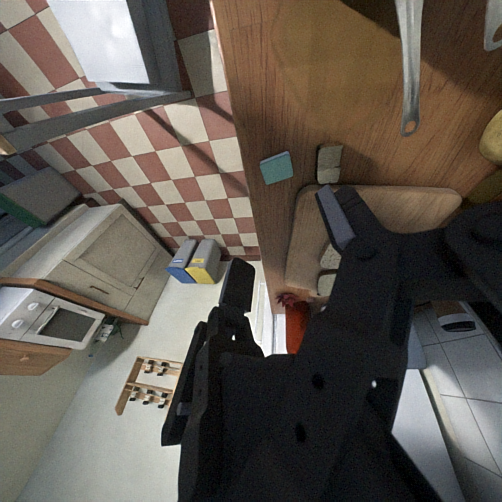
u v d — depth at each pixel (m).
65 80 0.671
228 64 0.114
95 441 0.939
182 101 0.740
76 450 0.915
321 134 0.148
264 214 0.239
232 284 0.098
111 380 1.174
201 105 0.750
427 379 0.486
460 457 0.355
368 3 0.082
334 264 0.280
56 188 1.088
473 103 0.110
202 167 1.019
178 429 0.065
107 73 0.505
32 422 0.887
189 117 0.795
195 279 1.534
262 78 0.119
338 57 0.104
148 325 1.437
